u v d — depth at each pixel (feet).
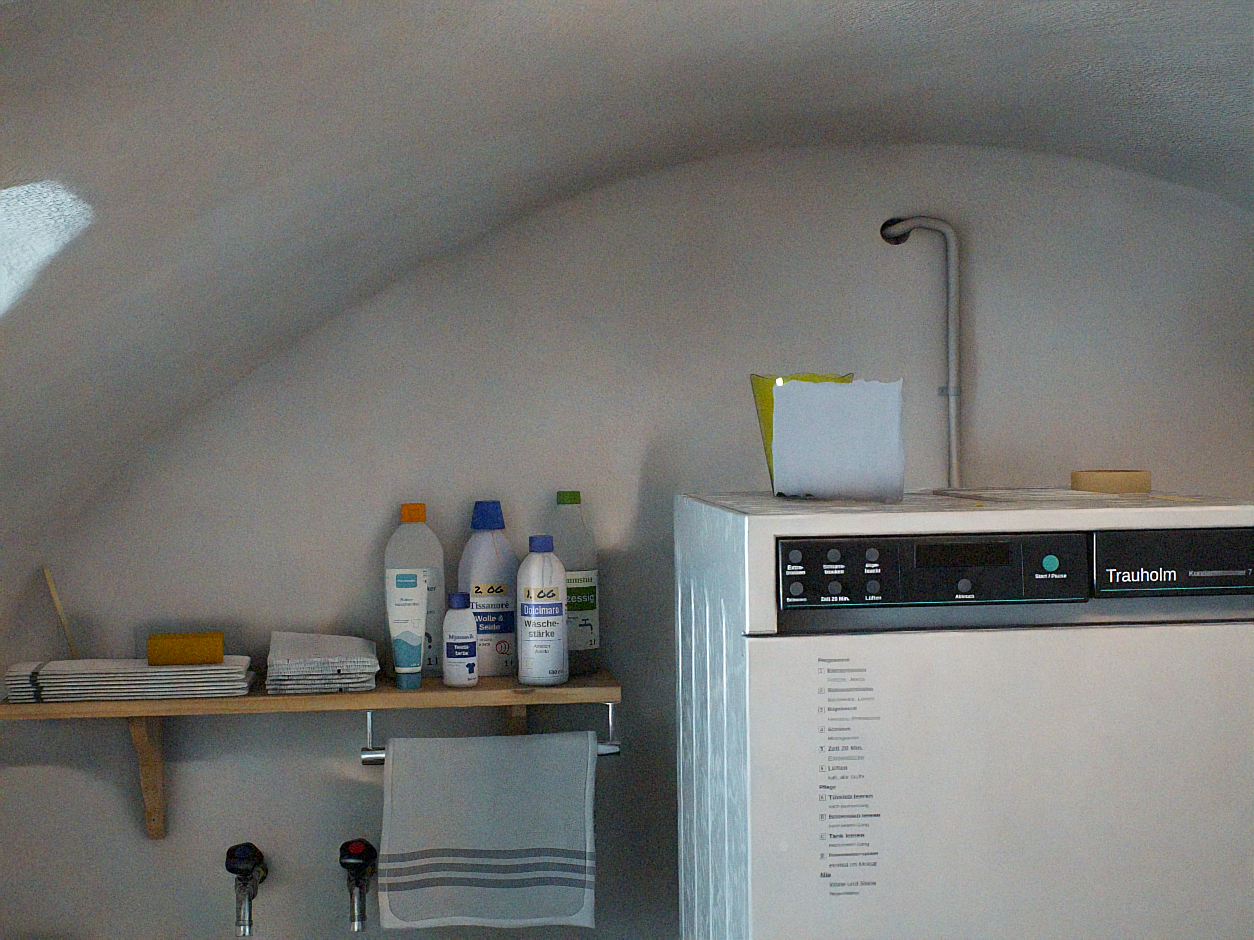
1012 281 9.535
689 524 7.815
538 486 9.327
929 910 6.558
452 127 5.829
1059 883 6.602
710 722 7.329
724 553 6.907
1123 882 6.626
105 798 9.166
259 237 5.993
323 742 9.269
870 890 6.533
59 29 3.084
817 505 7.065
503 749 8.640
